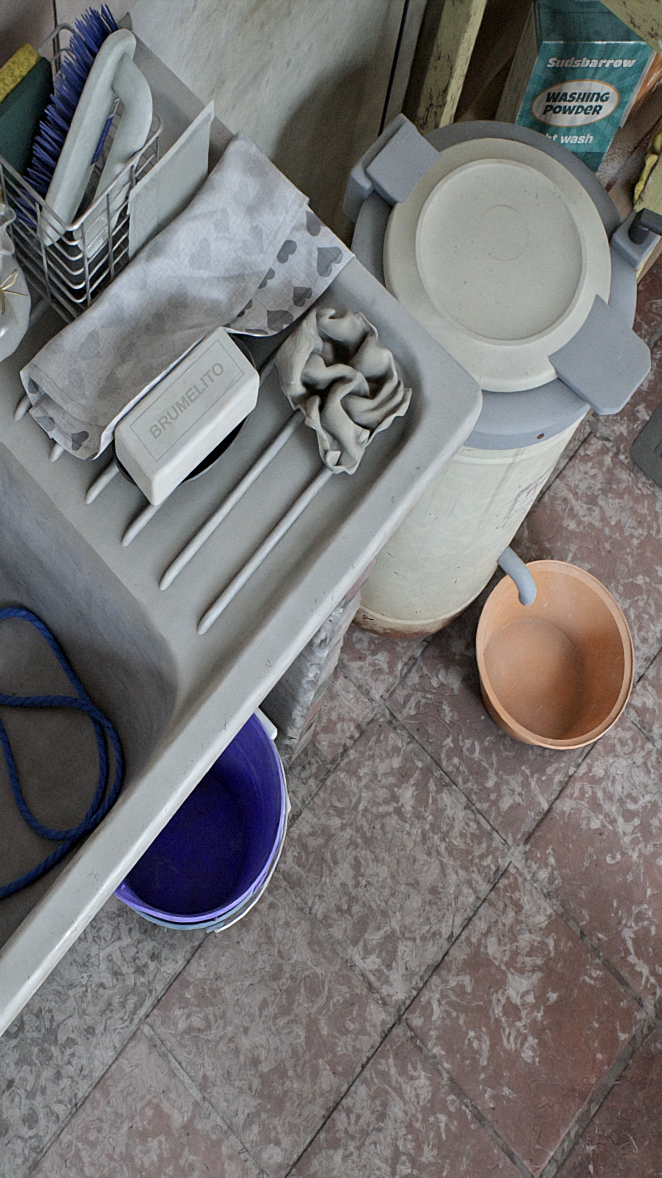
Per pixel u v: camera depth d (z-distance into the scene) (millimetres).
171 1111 1673
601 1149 1650
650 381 1933
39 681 1090
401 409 929
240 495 938
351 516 920
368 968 1716
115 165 881
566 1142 1655
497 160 1300
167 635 915
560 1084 1672
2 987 838
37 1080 1687
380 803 1774
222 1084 1681
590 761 1782
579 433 1916
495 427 1255
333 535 918
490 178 1296
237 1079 1682
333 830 1765
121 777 1052
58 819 1059
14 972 841
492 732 1797
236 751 1600
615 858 1747
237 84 1283
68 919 849
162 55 1128
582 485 1891
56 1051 1697
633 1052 1683
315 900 1741
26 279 992
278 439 946
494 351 1247
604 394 1235
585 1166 1645
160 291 955
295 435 951
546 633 1828
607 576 1853
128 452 884
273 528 933
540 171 1298
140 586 925
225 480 944
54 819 1059
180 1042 1696
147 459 876
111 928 1737
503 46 1941
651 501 1882
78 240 876
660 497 1886
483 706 1807
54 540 977
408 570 1582
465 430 940
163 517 938
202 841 1704
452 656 1827
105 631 995
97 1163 1659
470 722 1801
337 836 1763
